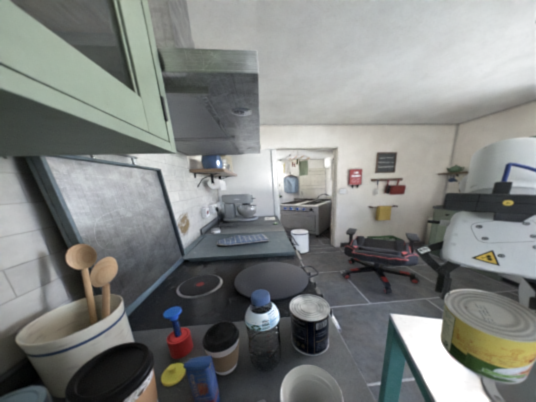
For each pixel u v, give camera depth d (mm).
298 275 718
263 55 1113
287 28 925
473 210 201
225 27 908
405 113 2153
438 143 2676
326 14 855
